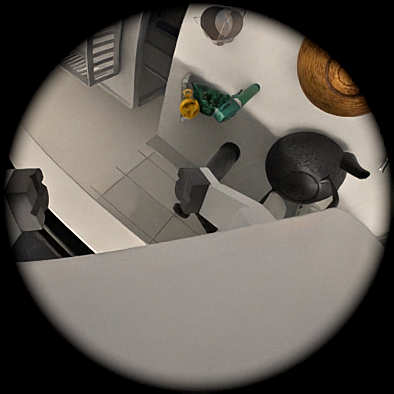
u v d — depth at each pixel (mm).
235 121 420
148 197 532
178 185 86
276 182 364
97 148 543
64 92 582
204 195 78
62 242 113
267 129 388
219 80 368
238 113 401
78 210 84
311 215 61
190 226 541
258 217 63
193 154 593
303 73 211
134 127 625
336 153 292
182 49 357
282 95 319
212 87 389
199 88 349
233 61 323
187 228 535
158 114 691
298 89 295
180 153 628
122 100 535
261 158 452
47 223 121
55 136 507
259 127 396
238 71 332
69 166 489
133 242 87
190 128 518
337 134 306
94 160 524
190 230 536
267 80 315
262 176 492
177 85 435
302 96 299
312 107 302
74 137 529
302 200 357
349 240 54
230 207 72
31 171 51
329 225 57
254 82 331
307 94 232
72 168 490
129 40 371
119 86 511
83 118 568
